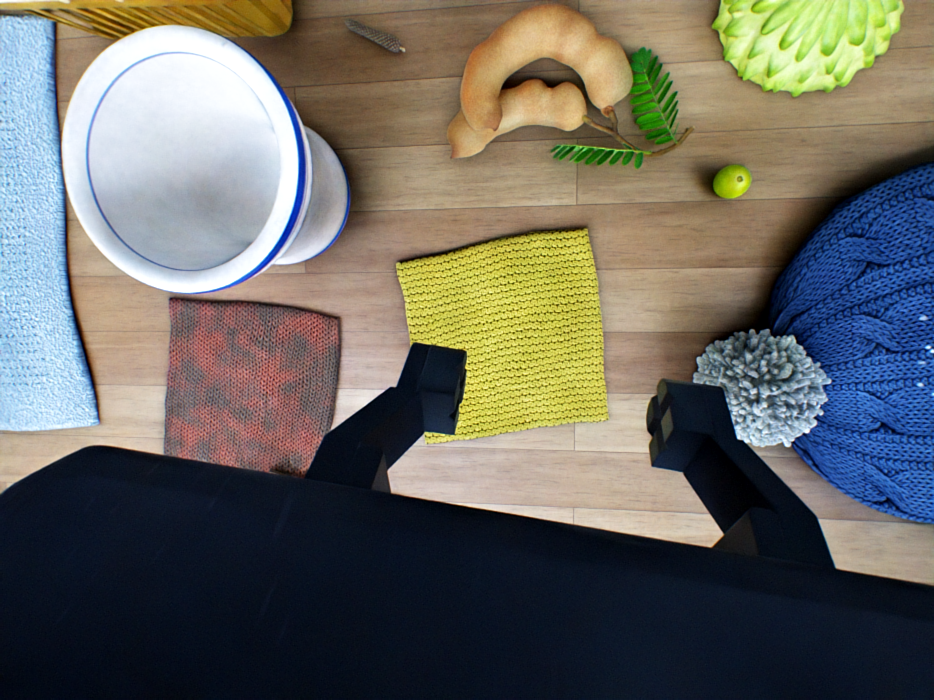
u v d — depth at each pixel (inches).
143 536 3.01
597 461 12.69
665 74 11.02
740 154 11.33
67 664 2.54
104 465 3.36
